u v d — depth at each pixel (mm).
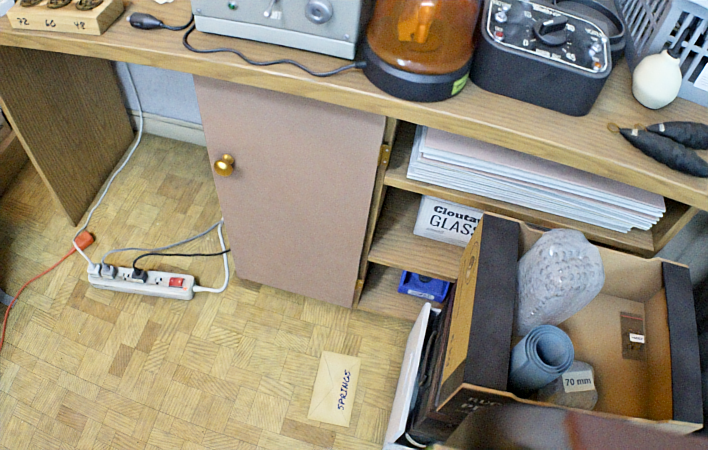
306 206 821
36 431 901
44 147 993
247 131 704
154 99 1288
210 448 942
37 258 1139
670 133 515
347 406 1019
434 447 283
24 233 1175
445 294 1081
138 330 1068
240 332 1094
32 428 903
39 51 881
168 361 1037
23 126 902
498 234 654
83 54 571
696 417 520
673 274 643
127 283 1093
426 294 1098
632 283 720
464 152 639
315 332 1112
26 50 840
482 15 518
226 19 533
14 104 855
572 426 186
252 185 811
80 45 558
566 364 532
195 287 1119
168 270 1163
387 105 532
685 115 576
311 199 801
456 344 635
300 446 965
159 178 1317
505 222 666
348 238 867
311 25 515
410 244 934
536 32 502
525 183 647
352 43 526
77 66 1027
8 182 1248
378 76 514
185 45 546
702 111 589
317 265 976
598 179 637
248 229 931
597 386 671
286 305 1143
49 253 1151
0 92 804
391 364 1084
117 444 918
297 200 813
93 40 551
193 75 636
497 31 498
